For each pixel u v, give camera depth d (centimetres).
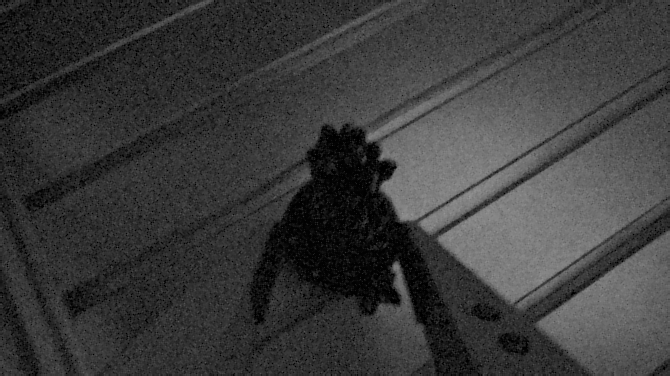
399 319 13.7
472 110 15.8
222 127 15.5
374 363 13.3
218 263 7.9
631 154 15.3
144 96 15.8
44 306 12.9
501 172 16.3
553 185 15.0
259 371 13.2
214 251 14.2
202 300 6.6
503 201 14.8
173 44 16.5
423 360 13.3
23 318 11.7
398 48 16.5
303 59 17.1
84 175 15.7
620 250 15.0
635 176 15.1
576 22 18.3
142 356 5.2
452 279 7.3
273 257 9.1
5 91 15.8
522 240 14.4
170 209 14.6
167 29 17.2
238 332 6.5
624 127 15.6
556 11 17.0
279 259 10.1
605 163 15.2
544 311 13.9
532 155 16.5
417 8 18.4
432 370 14.3
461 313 6.2
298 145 15.3
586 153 15.3
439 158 15.2
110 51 16.5
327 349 13.4
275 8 17.0
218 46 16.4
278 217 14.6
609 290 14.0
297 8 17.0
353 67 16.2
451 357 6.1
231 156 15.2
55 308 13.0
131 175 14.9
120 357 5.2
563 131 15.7
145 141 16.0
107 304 13.7
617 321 13.7
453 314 6.2
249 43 16.5
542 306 14.4
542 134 15.5
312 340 13.5
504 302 6.5
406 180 15.0
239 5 17.0
